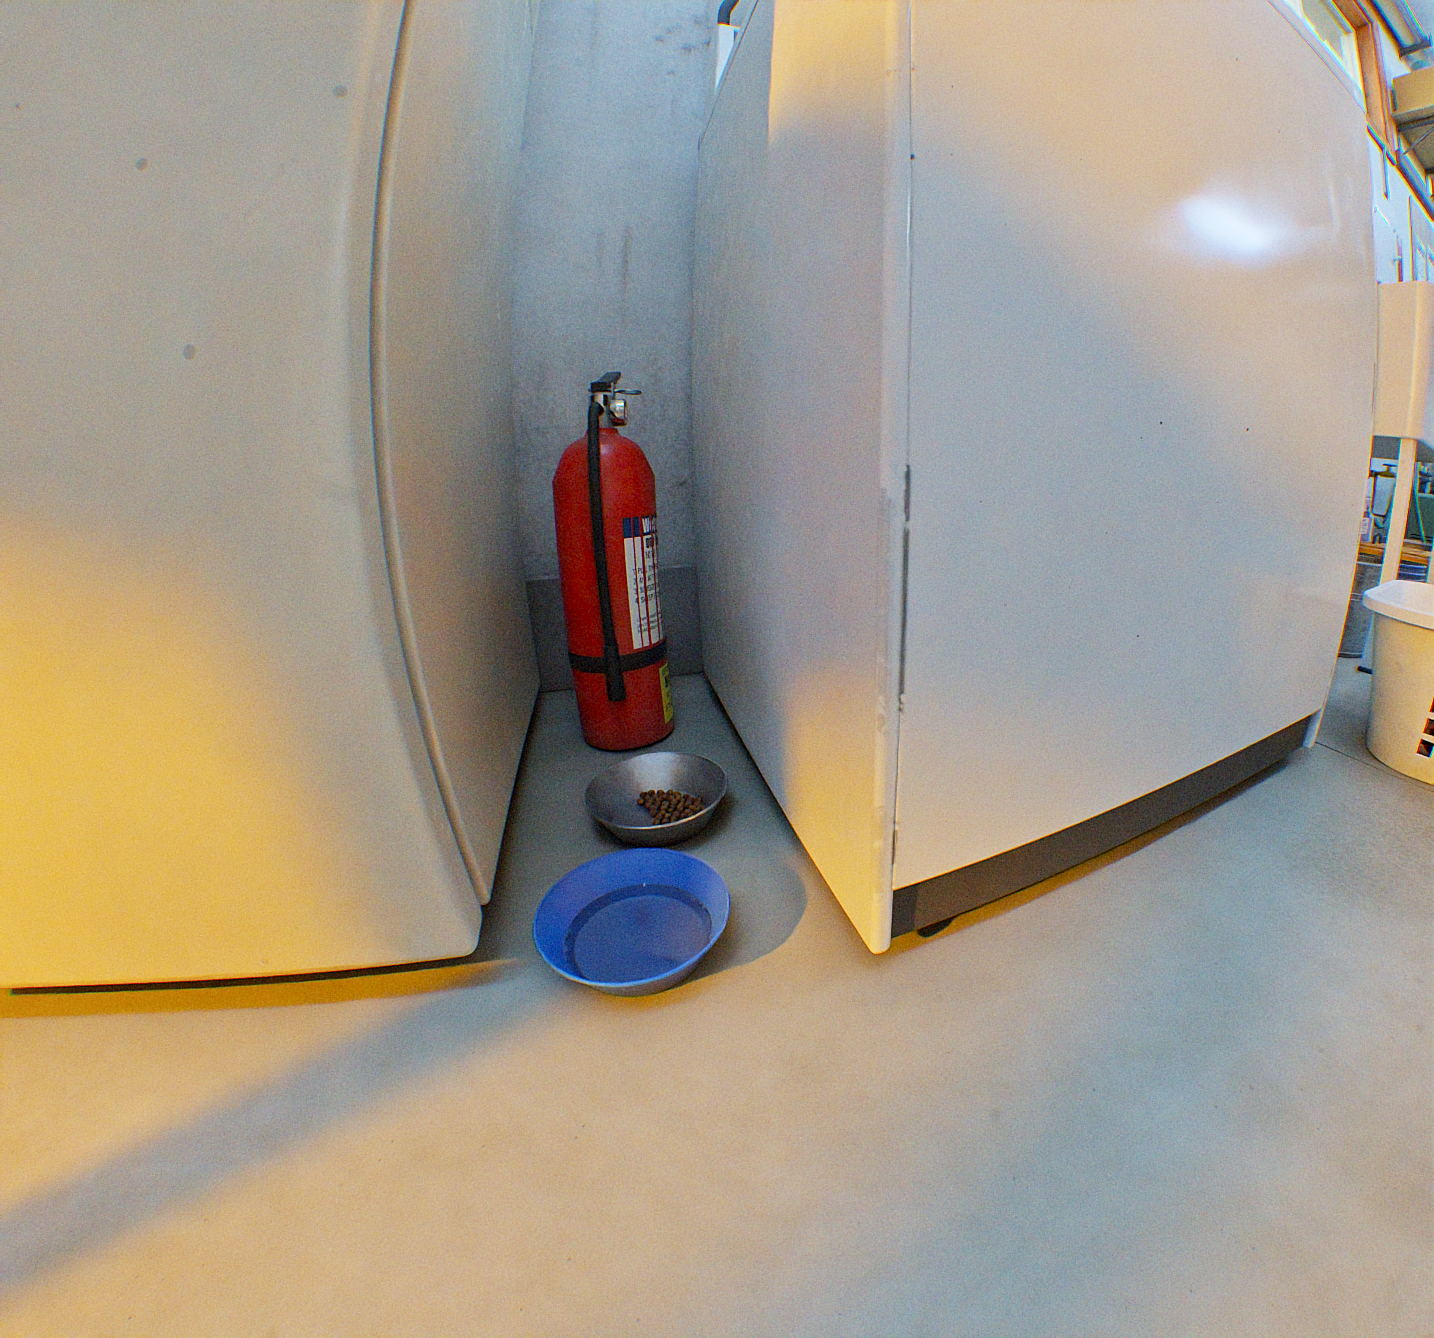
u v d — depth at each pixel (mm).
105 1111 134
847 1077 296
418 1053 263
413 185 254
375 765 259
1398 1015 276
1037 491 312
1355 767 634
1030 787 378
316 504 215
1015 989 363
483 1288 144
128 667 176
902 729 316
